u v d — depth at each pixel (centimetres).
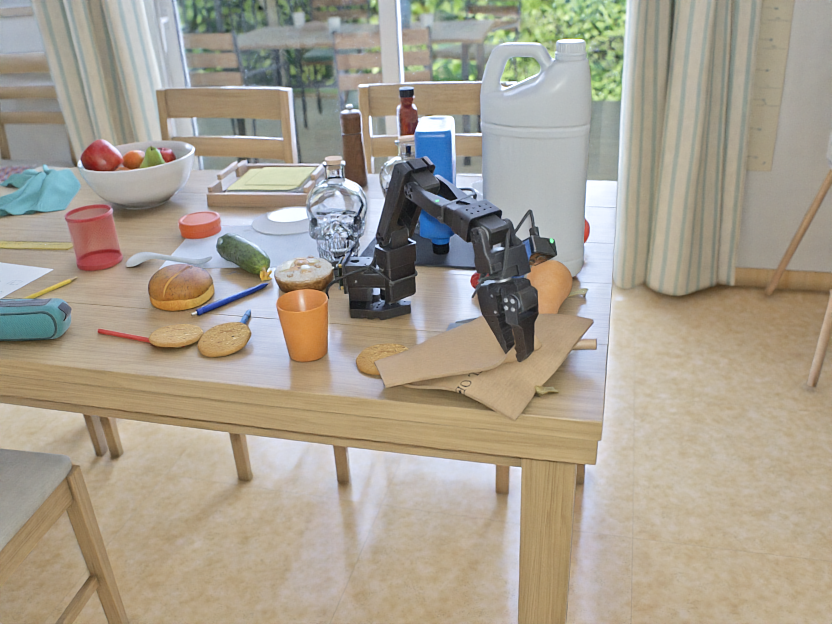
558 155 112.6
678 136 251.2
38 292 127.5
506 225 91.0
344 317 115.2
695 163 251.6
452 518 183.2
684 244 266.3
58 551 178.5
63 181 186.1
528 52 110.3
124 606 162.7
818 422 209.1
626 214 269.8
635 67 243.7
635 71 244.3
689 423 212.2
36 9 285.4
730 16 239.2
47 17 286.9
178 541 180.2
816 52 247.2
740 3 236.4
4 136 333.9
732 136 255.7
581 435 89.8
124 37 284.8
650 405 221.1
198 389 101.5
